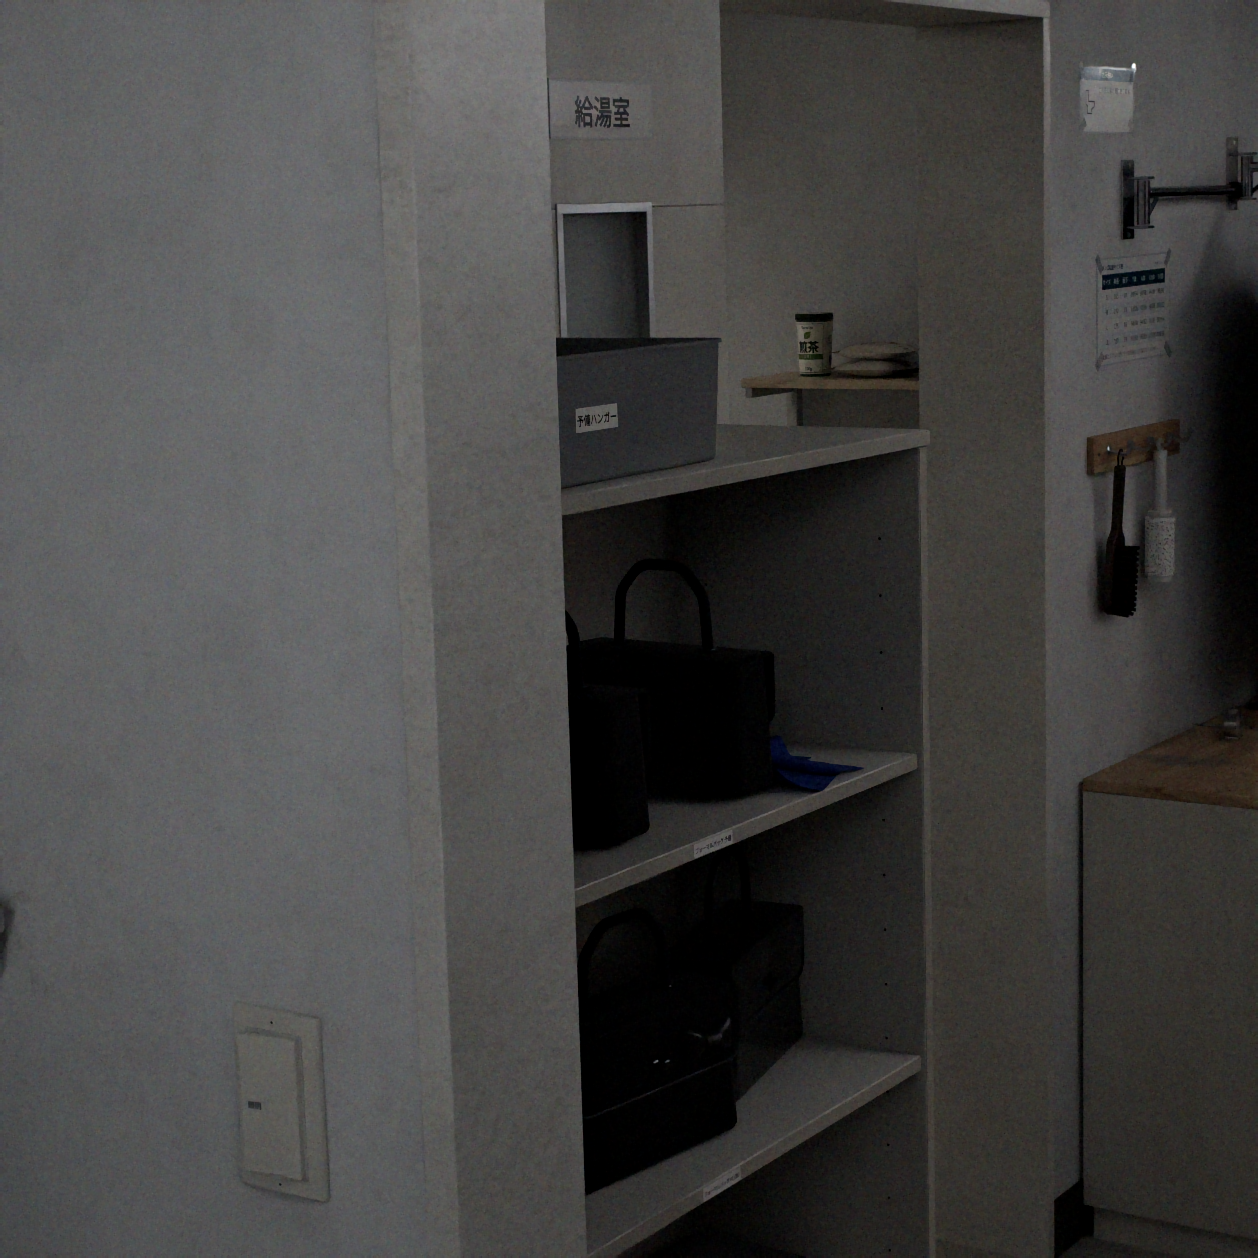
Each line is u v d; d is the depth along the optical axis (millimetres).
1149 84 4474
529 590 1621
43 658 1746
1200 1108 4375
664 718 2780
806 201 5270
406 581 1549
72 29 1644
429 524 1534
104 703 1719
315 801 1625
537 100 1594
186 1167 1741
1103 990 4445
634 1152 2672
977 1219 4498
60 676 1739
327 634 1599
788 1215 3174
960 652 4351
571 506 2356
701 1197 2643
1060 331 4242
